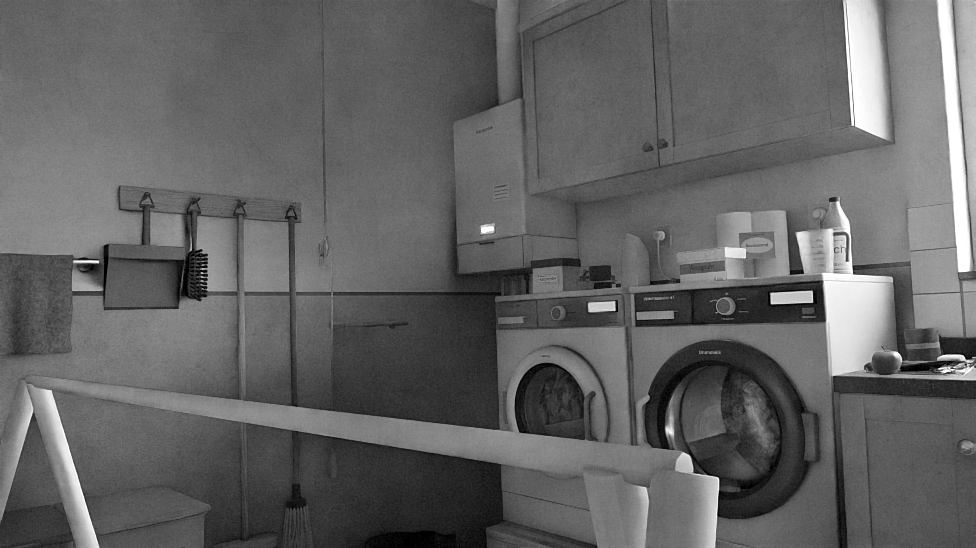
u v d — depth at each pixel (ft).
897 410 5.083
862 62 6.464
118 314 7.290
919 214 6.769
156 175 7.641
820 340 5.663
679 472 0.520
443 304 10.273
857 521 5.274
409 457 9.682
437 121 10.425
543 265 8.478
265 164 8.520
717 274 6.699
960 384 4.748
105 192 7.280
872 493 5.223
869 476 5.241
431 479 9.913
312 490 8.657
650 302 6.876
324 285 8.962
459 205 10.263
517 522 8.239
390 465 9.461
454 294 10.429
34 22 6.930
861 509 5.255
